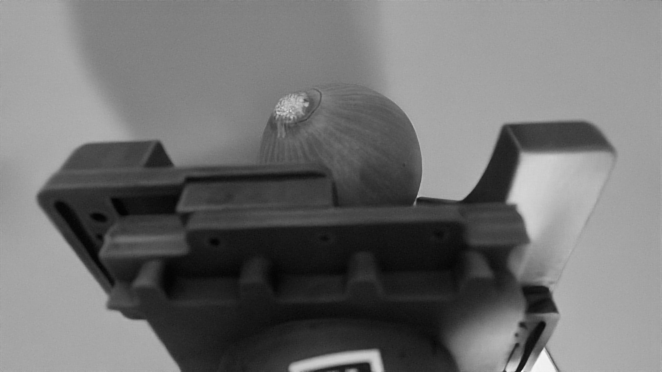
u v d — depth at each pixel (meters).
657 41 0.235
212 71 0.226
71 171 0.088
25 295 0.225
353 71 0.229
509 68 0.233
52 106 0.224
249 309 0.082
